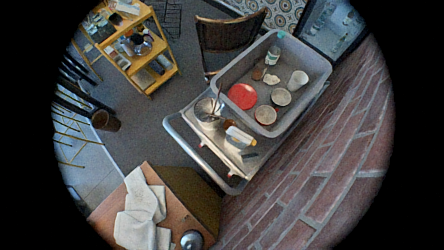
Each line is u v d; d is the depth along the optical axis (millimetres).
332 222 192
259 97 757
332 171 304
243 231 423
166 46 1317
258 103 746
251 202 598
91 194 1353
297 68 795
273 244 266
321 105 900
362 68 646
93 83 1737
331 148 381
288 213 316
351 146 304
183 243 470
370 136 264
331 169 310
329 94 924
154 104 1677
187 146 584
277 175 604
